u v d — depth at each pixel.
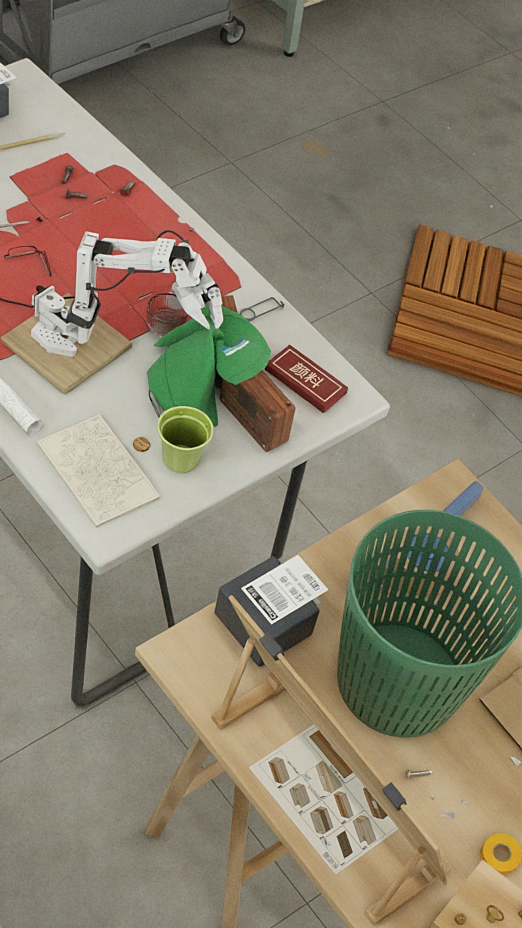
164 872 2.921
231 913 2.754
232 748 2.205
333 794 2.164
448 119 4.144
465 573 2.168
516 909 1.891
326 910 2.876
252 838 2.958
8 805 2.997
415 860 1.900
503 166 4.038
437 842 2.123
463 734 2.216
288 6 4.133
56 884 2.908
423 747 2.205
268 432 2.492
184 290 2.429
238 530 3.348
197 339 2.521
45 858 2.937
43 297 2.600
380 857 2.112
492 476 3.437
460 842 2.122
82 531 2.447
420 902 2.074
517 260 3.789
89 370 2.607
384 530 2.112
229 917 2.768
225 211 3.898
